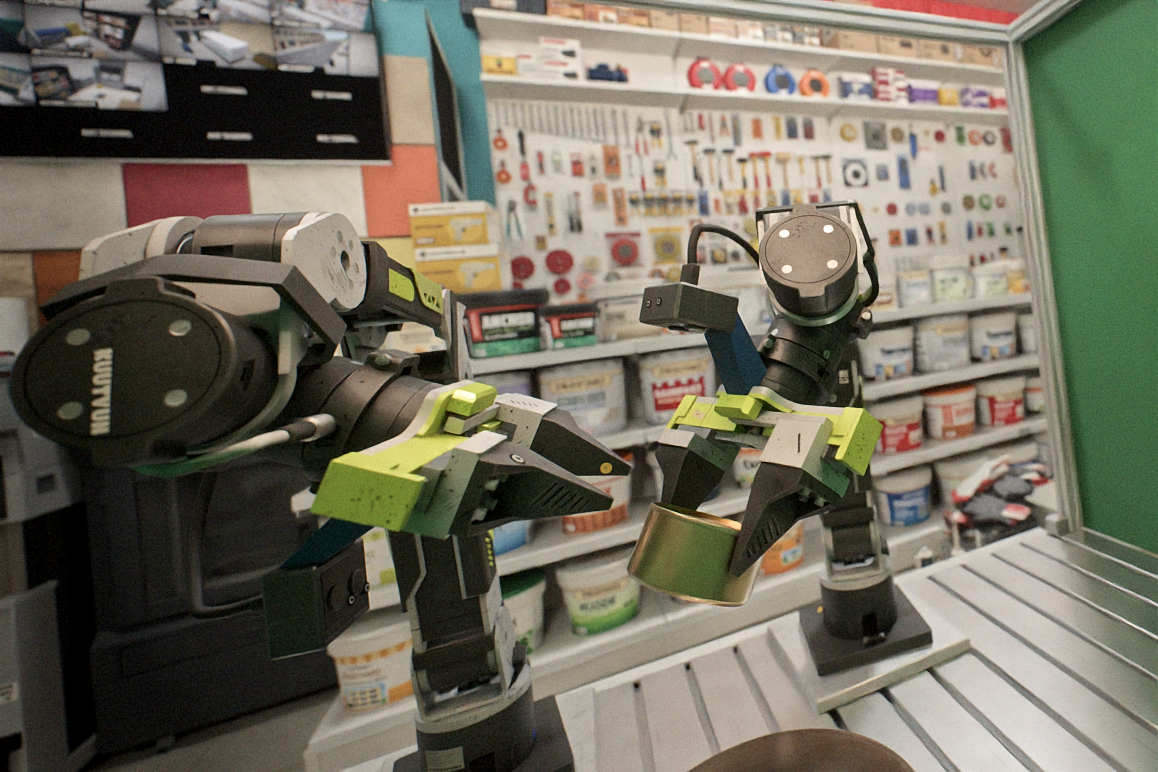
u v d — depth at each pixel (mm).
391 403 307
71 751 1890
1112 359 963
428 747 547
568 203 4220
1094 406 1007
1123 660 682
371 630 1904
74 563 1976
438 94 3304
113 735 1969
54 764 1819
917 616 765
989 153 6128
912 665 695
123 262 276
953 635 740
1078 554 954
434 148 3049
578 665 2124
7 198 2377
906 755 573
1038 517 2264
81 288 248
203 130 2612
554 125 4264
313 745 1772
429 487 267
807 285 367
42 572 1853
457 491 272
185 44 2588
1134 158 889
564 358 2192
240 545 2573
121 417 228
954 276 3209
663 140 4611
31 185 2409
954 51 5748
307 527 2391
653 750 620
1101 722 586
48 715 1816
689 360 2432
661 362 2396
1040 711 611
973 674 683
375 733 1838
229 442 267
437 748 545
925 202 5711
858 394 710
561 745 599
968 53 5650
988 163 6112
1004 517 2060
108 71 2481
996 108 5827
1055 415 1049
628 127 4498
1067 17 978
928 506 2978
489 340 2225
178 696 2044
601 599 2199
